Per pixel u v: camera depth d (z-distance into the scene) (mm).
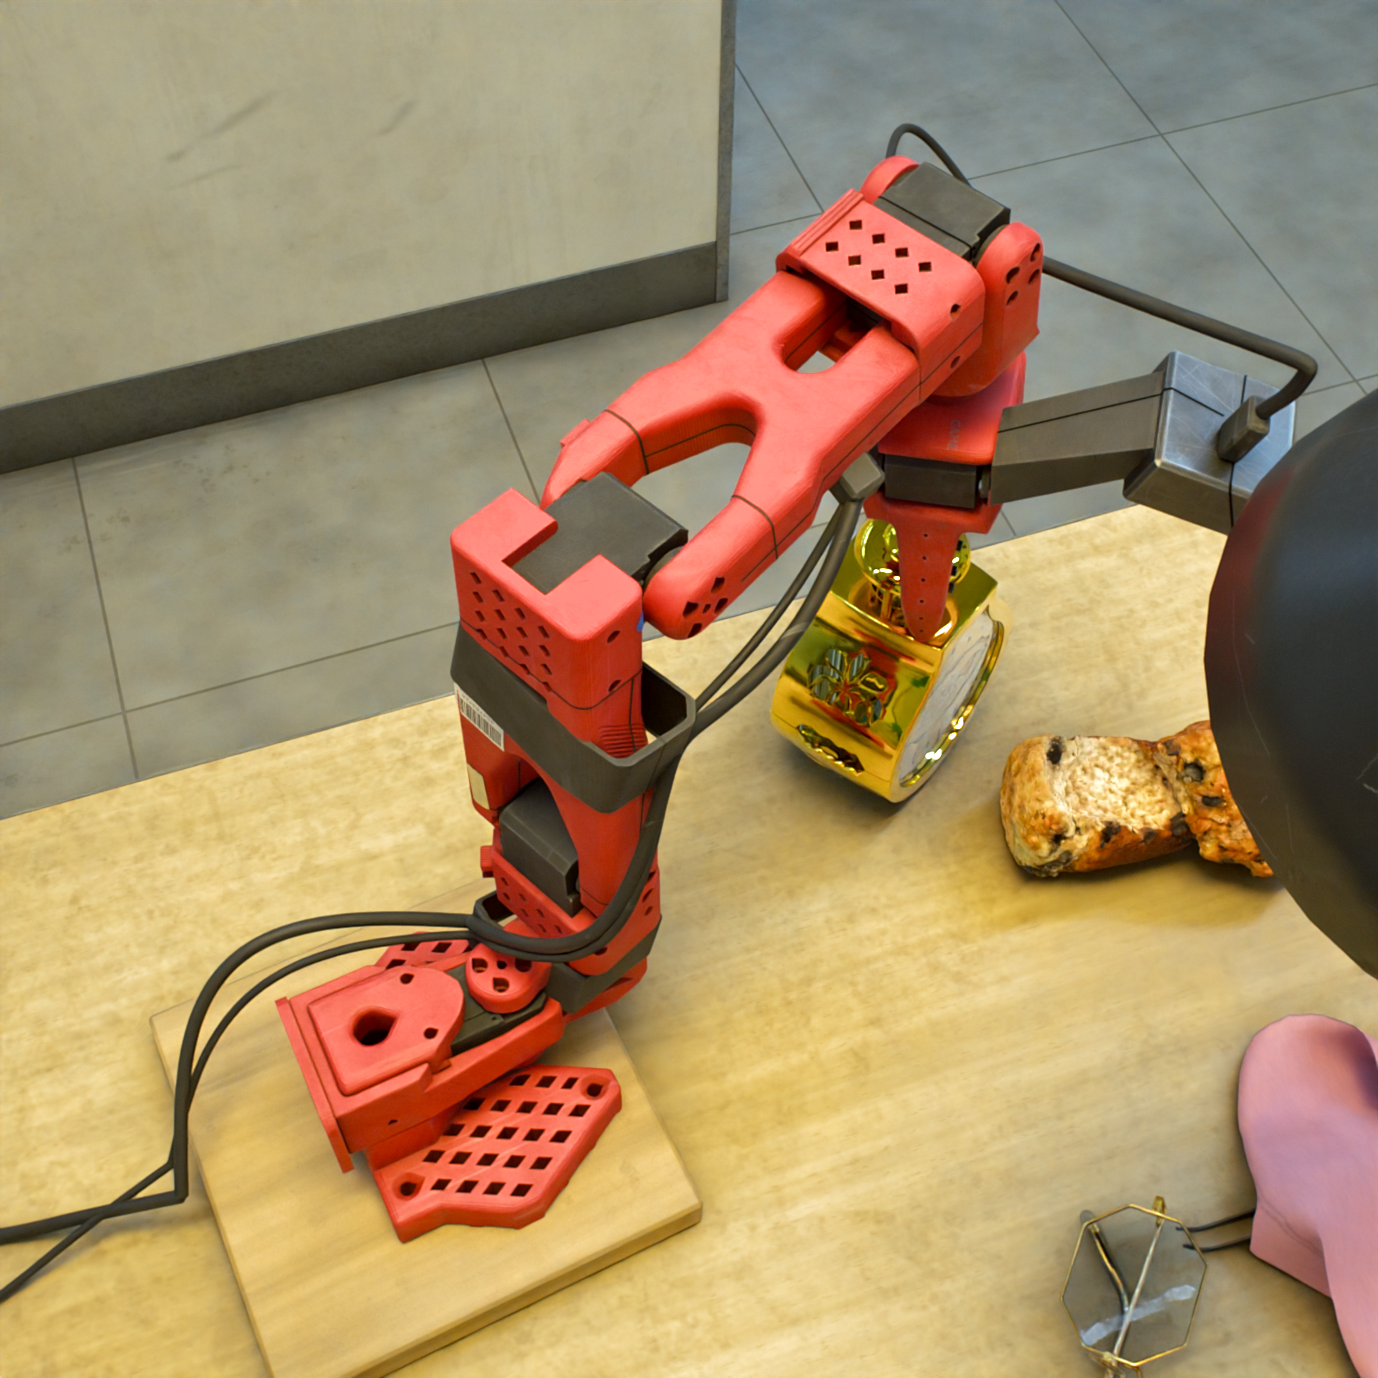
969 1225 620
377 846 708
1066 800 677
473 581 457
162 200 1699
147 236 1725
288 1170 613
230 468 1898
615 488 472
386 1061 560
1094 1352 595
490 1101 610
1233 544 346
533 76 1730
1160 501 524
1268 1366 593
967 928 687
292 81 1647
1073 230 2122
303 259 1808
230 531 1847
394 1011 570
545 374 1980
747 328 493
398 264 1853
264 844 708
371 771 728
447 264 1875
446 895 676
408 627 1775
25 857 705
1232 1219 616
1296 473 336
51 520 1855
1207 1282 609
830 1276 610
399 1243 599
